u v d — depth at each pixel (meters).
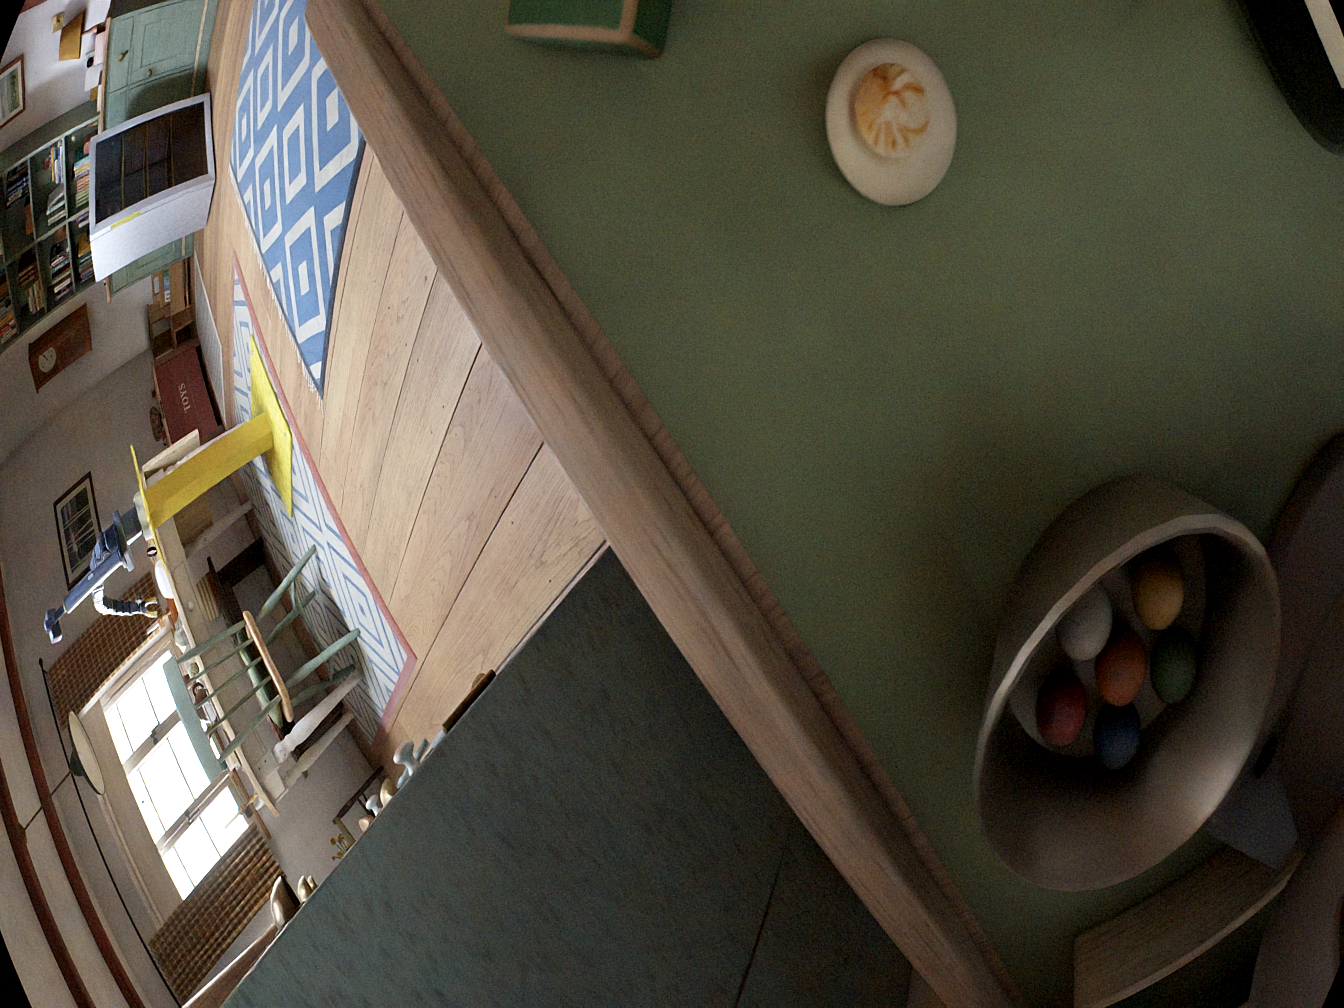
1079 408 0.084
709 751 0.333
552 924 0.211
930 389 0.101
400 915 0.166
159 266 1.794
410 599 1.467
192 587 1.505
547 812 0.239
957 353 0.095
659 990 0.227
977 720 0.120
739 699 0.133
